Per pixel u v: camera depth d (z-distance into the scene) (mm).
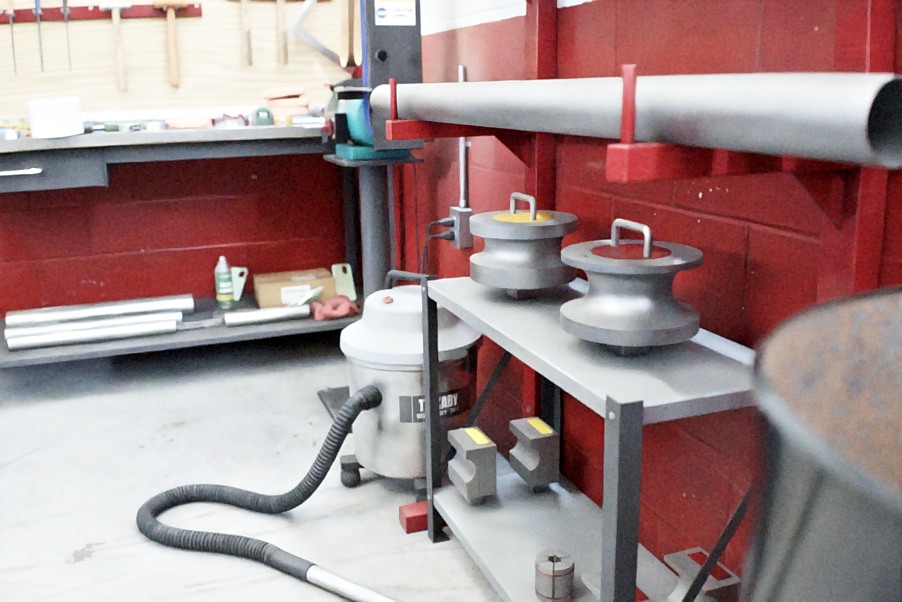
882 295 681
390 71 2260
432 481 1875
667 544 1595
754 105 773
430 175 2689
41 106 2459
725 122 814
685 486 1520
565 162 1825
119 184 3262
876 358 687
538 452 1809
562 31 1780
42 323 3022
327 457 1944
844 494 376
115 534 1972
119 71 3097
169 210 3346
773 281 1250
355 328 2094
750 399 1137
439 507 1851
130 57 3155
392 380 1984
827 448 389
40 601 1695
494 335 1445
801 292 1197
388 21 2228
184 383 2991
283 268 3552
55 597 1712
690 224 1428
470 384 2072
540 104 1180
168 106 3239
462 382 2039
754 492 505
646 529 1662
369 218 2543
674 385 1148
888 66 989
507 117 1298
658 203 1511
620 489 1091
